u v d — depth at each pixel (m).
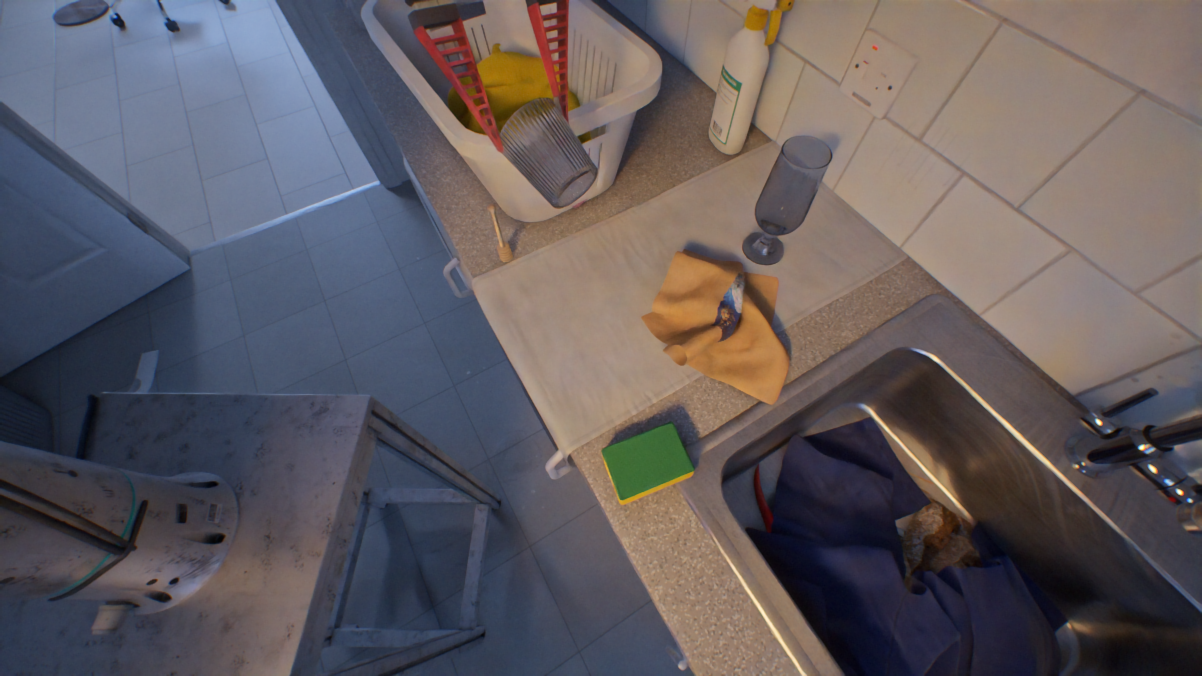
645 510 0.526
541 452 1.462
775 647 0.461
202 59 2.554
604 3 1.083
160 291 1.776
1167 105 0.409
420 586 1.278
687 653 0.459
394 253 1.864
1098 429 0.513
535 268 0.696
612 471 0.511
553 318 0.652
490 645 1.210
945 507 0.669
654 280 0.684
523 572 1.295
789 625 0.468
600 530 1.348
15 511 0.350
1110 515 0.518
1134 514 0.519
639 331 0.641
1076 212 0.501
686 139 0.842
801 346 0.629
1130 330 0.507
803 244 0.717
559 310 0.658
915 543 0.645
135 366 1.618
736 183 0.784
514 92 0.739
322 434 0.605
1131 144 0.440
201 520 0.515
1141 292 0.484
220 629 0.498
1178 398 0.498
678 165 0.808
